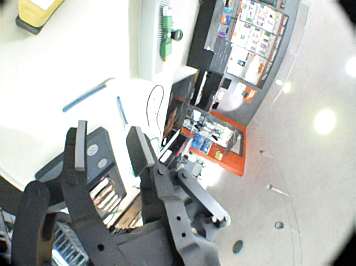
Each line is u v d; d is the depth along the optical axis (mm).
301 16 712
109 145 183
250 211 1168
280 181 947
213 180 4004
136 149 83
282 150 1172
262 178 1354
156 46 142
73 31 62
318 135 589
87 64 97
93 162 169
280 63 1872
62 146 108
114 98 159
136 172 81
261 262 421
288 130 1179
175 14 129
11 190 316
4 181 259
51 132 89
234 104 3169
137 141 82
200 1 205
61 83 81
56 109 87
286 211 615
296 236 329
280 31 1384
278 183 964
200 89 3163
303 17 660
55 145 98
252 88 2645
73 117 111
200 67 348
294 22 1034
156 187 61
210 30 280
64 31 55
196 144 2436
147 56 151
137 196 558
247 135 2897
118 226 469
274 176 1106
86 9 57
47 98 73
